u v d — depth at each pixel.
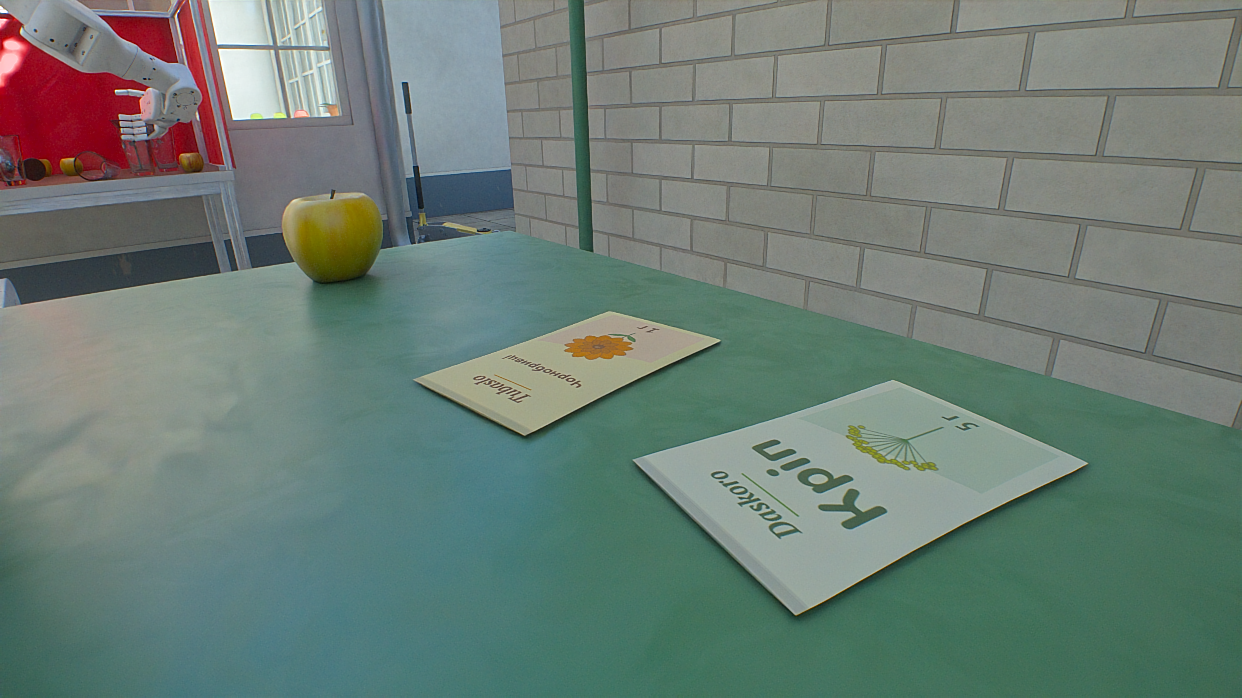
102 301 0.420
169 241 2.578
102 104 2.273
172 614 0.145
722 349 0.307
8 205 1.681
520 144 2.290
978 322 1.121
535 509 0.184
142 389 0.274
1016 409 0.238
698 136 1.568
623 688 0.125
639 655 0.133
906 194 1.172
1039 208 0.996
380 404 0.255
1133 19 0.839
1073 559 0.157
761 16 1.332
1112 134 0.893
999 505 0.177
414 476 0.203
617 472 0.203
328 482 0.200
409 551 0.167
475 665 0.131
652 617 0.143
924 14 1.064
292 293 0.426
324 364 0.298
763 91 1.377
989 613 0.141
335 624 0.142
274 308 0.392
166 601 0.149
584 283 0.433
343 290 0.430
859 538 0.164
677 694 0.124
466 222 5.360
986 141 1.036
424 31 5.213
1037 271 1.021
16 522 0.180
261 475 0.204
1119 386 0.963
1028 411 0.236
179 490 0.196
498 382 0.266
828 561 0.156
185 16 2.186
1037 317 1.038
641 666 0.130
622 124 1.795
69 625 0.141
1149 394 0.932
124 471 0.207
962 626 0.138
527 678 0.128
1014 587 0.149
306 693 0.125
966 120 1.053
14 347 0.332
